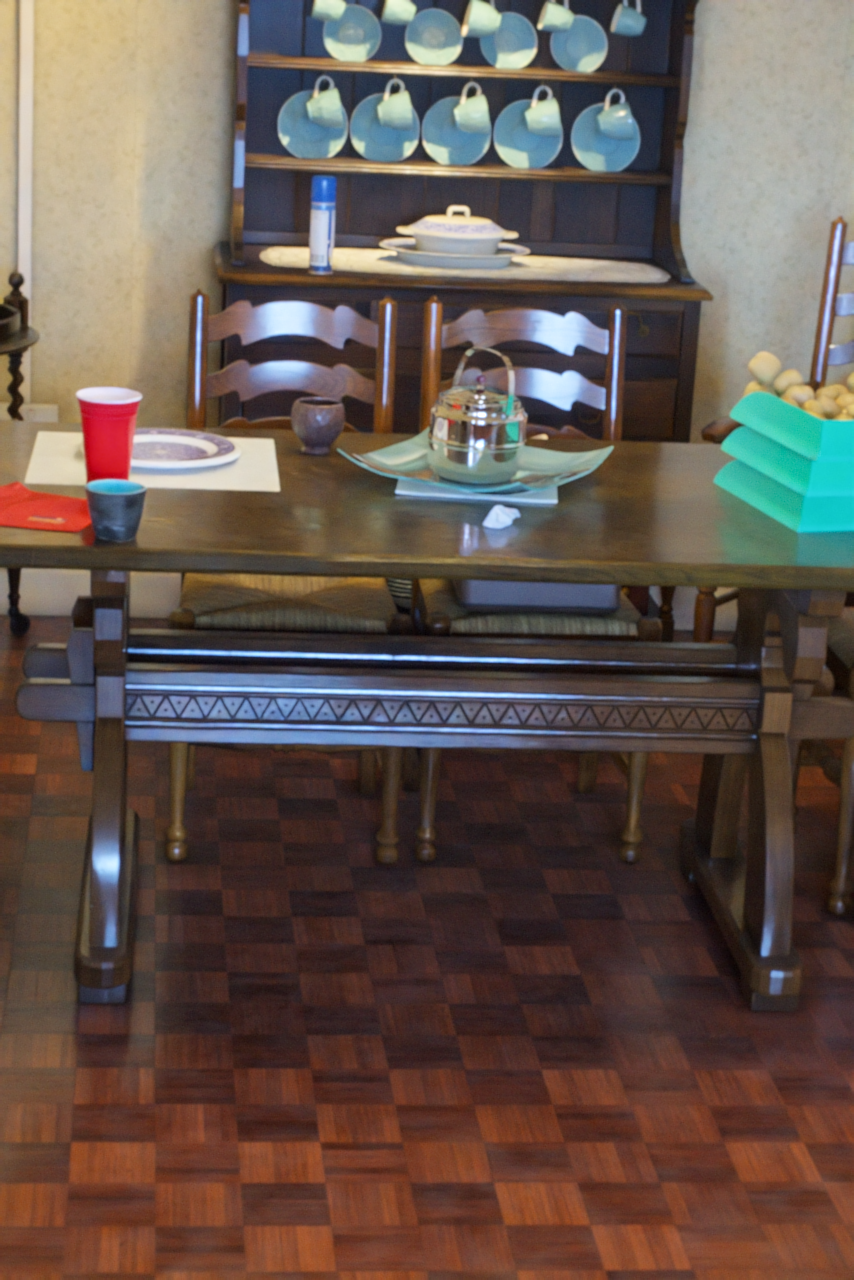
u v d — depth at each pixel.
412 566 3.730
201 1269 3.267
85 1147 3.558
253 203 5.763
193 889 4.466
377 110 5.723
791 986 4.062
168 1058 3.834
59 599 6.001
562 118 5.776
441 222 5.581
